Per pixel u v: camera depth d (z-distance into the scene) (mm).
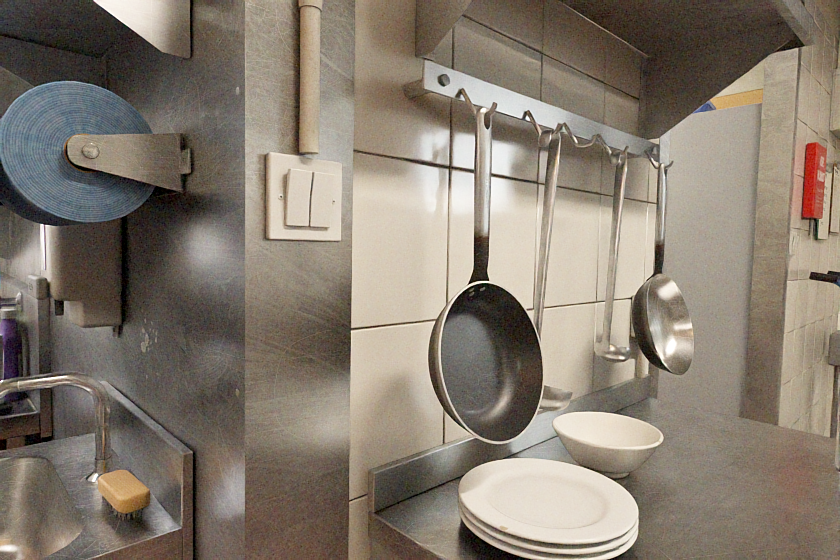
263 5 503
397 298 643
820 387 2552
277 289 530
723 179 2099
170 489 640
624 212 1041
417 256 663
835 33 2317
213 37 550
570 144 891
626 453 686
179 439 658
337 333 583
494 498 601
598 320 993
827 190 2308
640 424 787
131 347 807
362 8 583
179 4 582
